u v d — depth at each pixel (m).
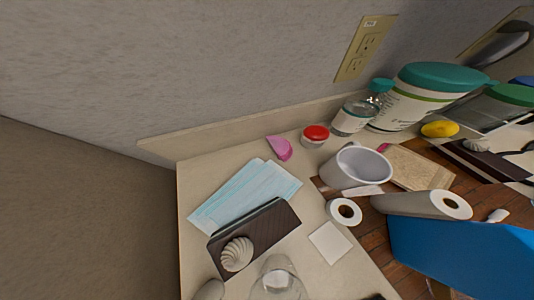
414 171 0.256
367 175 0.228
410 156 0.278
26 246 0.112
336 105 0.329
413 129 0.361
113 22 0.108
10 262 0.103
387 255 0.185
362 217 0.217
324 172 0.239
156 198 0.260
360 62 0.242
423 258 0.147
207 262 0.184
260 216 0.173
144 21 0.114
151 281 0.185
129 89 0.154
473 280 0.109
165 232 0.242
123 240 0.178
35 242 0.117
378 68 0.286
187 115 0.216
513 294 0.091
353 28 0.186
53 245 0.125
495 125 0.330
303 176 0.271
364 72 0.281
